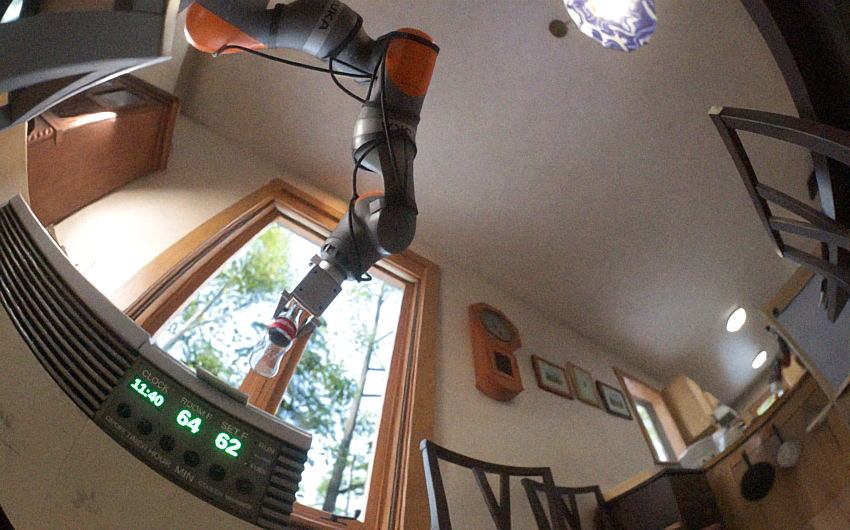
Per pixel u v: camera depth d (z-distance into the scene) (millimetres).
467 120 1766
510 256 2213
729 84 1377
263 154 1873
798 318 645
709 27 1182
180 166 1252
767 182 1706
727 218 1941
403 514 668
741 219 1927
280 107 1717
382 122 563
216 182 1354
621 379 2227
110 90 701
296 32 447
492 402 1271
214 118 1719
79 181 585
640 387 2395
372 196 599
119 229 761
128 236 777
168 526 142
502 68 1594
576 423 1448
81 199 630
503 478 777
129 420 195
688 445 1963
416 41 522
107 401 188
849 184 166
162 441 208
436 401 1116
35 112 116
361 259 568
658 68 1457
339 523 621
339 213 1808
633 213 2001
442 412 1085
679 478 804
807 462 500
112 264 662
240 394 310
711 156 1704
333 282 561
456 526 711
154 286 746
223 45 402
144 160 954
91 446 136
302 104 1715
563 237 2124
